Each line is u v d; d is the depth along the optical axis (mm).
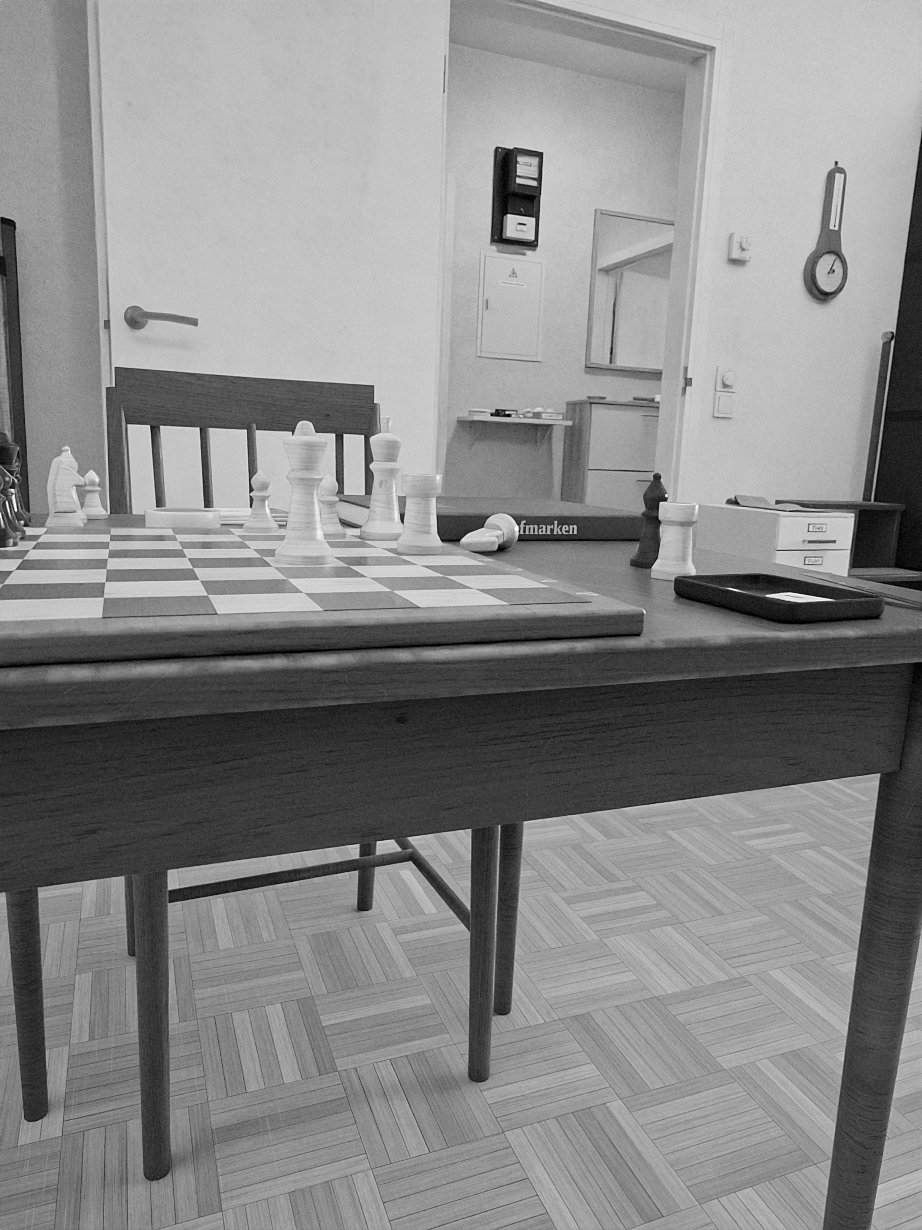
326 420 1297
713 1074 1112
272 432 2155
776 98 2694
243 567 492
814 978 1328
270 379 1260
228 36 1932
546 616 395
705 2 2545
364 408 1312
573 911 1495
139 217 1899
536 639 396
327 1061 1107
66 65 1994
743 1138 1009
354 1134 991
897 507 2949
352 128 2127
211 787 387
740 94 2646
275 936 1382
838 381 2999
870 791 2101
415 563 539
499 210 4158
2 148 1980
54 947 1329
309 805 406
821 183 2816
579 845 1748
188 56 1895
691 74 2685
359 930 1409
